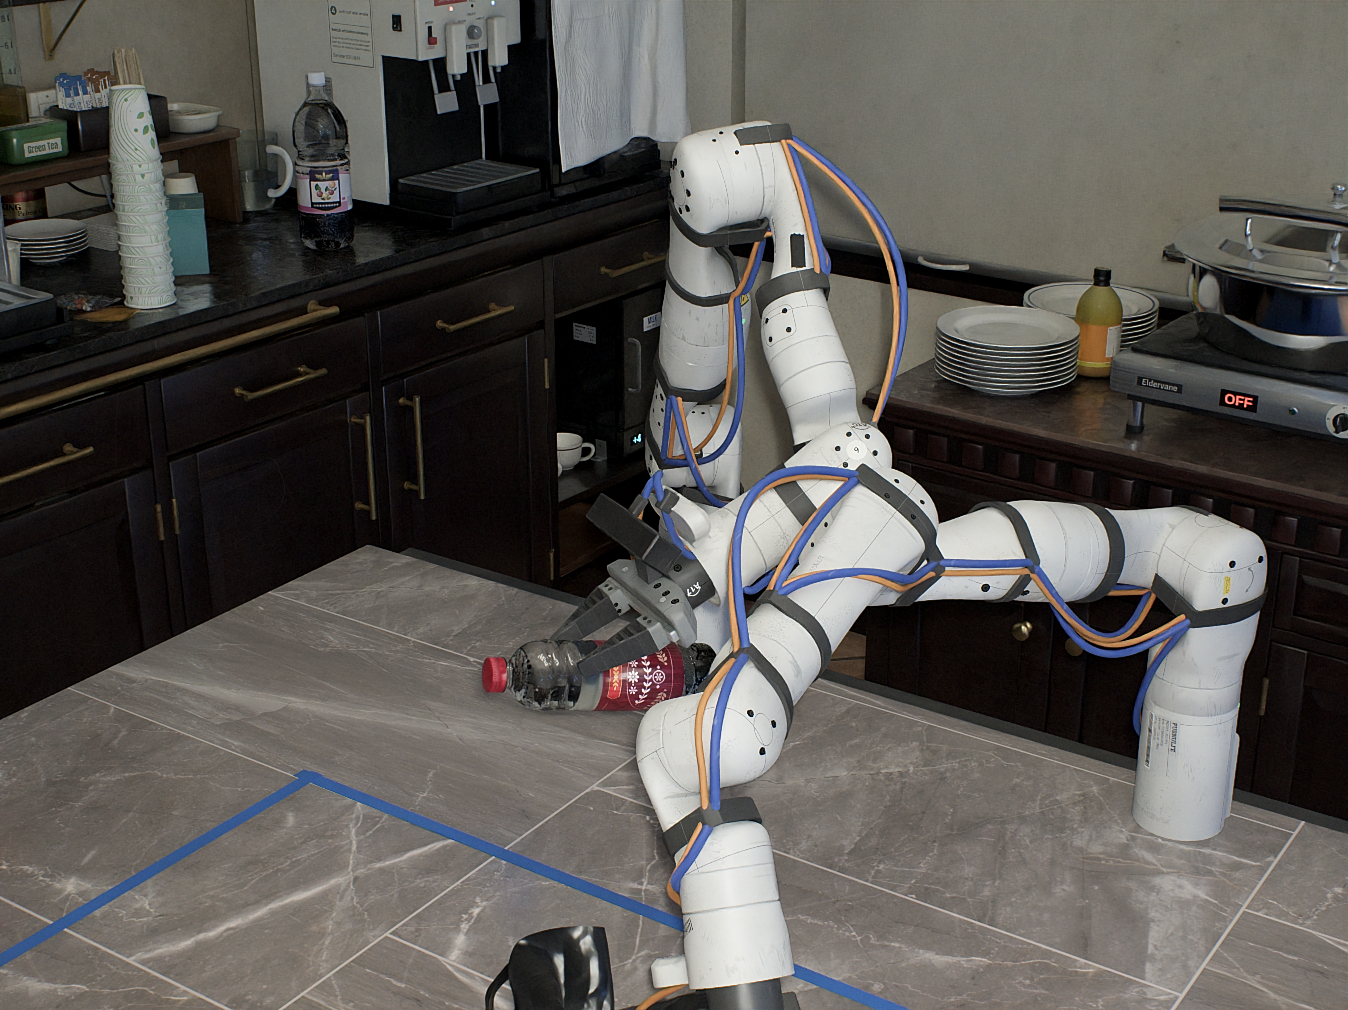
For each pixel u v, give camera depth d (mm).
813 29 3674
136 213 2895
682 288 1886
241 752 2075
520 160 3642
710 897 1321
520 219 3514
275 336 3115
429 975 1702
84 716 2151
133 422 2902
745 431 4099
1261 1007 1660
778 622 1440
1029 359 3004
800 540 1497
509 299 3551
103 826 1934
